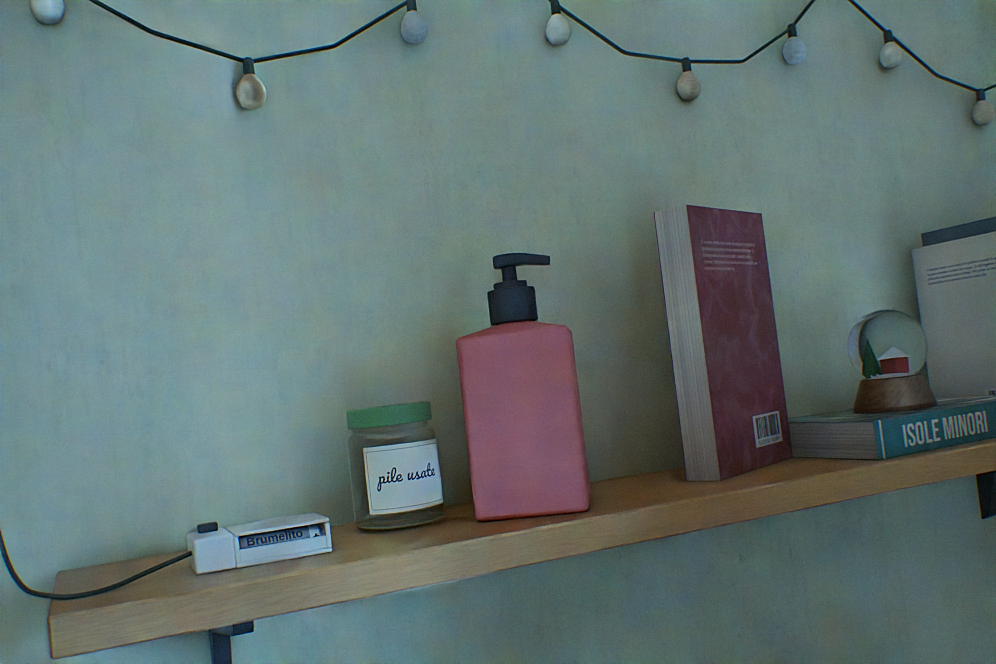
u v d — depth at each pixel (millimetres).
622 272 840
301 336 725
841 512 911
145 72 698
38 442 649
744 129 906
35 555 642
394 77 773
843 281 937
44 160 666
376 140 762
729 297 765
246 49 728
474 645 757
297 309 726
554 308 811
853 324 937
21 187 659
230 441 698
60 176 669
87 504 658
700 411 732
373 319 749
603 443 818
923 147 995
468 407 652
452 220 782
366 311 747
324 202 742
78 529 654
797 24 943
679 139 876
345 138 753
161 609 512
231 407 701
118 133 687
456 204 784
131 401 674
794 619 879
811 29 950
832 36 960
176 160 701
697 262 734
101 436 665
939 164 1002
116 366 673
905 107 990
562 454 644
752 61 917
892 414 779
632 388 834
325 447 725
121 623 504
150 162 694
